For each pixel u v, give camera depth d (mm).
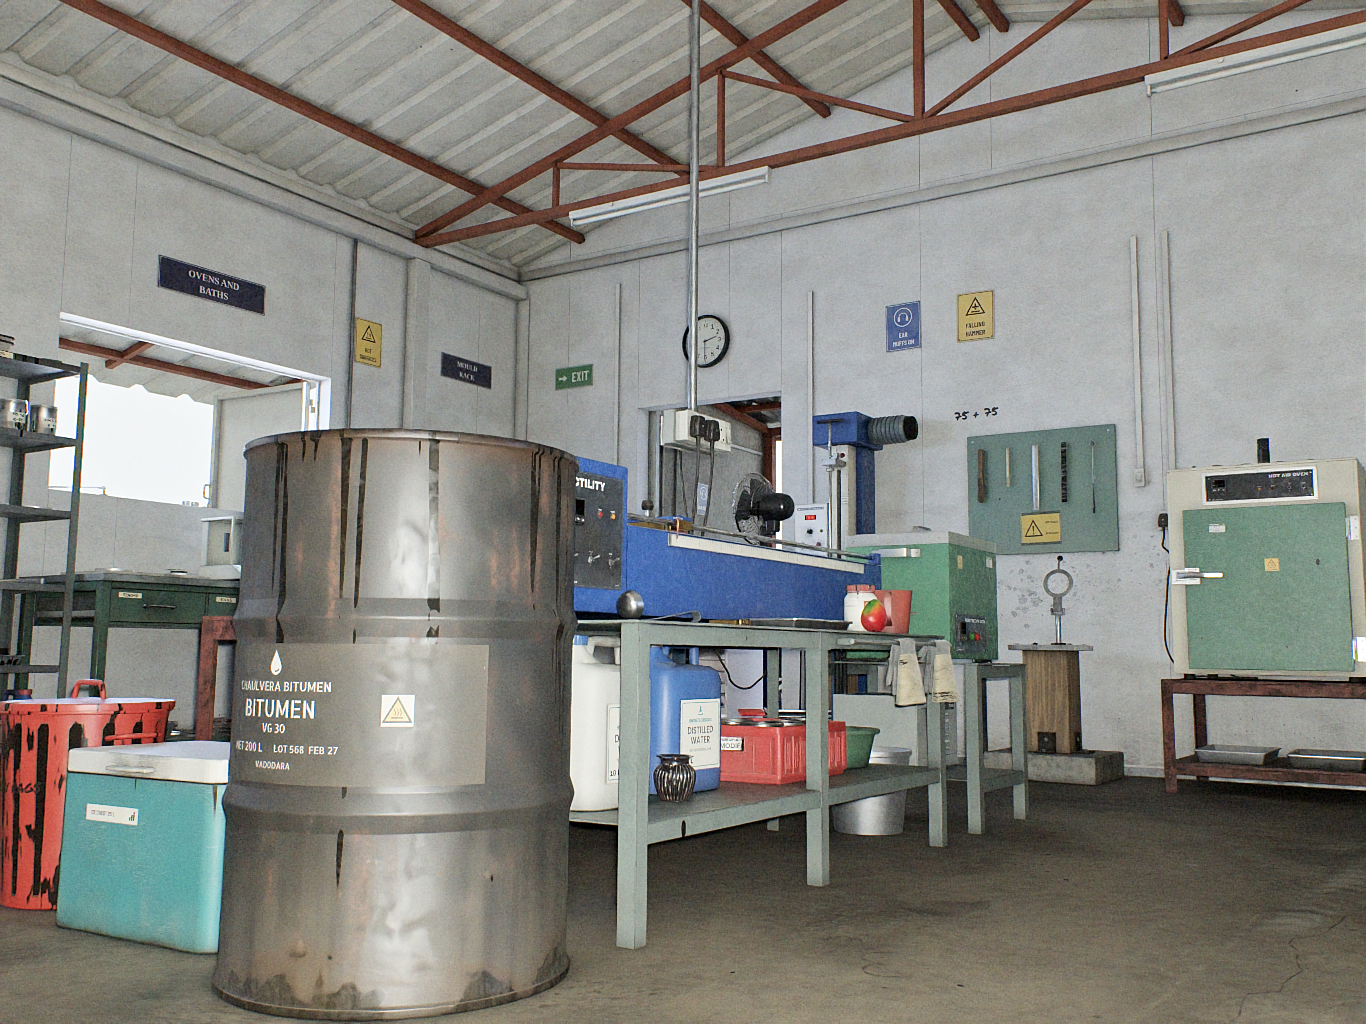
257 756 1947
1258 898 2874
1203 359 5918
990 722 6281
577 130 6885
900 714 4083
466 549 1957
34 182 5554
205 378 7058
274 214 6645
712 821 2548
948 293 6649
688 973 2119
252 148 6469
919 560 4050
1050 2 6356
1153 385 6028
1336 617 4866
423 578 1927
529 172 7041
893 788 3318
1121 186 6215
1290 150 5815
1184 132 6080
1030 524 6257
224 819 2268
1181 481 5275
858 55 6727
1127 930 2507
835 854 3410
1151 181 6139
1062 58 6451
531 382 8167
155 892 2313
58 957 2222
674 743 2818
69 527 5100
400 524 1929
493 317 8081
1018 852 3490
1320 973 2194
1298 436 5665
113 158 5881
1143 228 6134
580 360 7963
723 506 10405
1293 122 5793
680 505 9844
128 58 5645
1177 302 6010
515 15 5859
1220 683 5095
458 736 1919
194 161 6156
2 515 5252
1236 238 5898
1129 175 6200
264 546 1997
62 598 5283
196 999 1951
